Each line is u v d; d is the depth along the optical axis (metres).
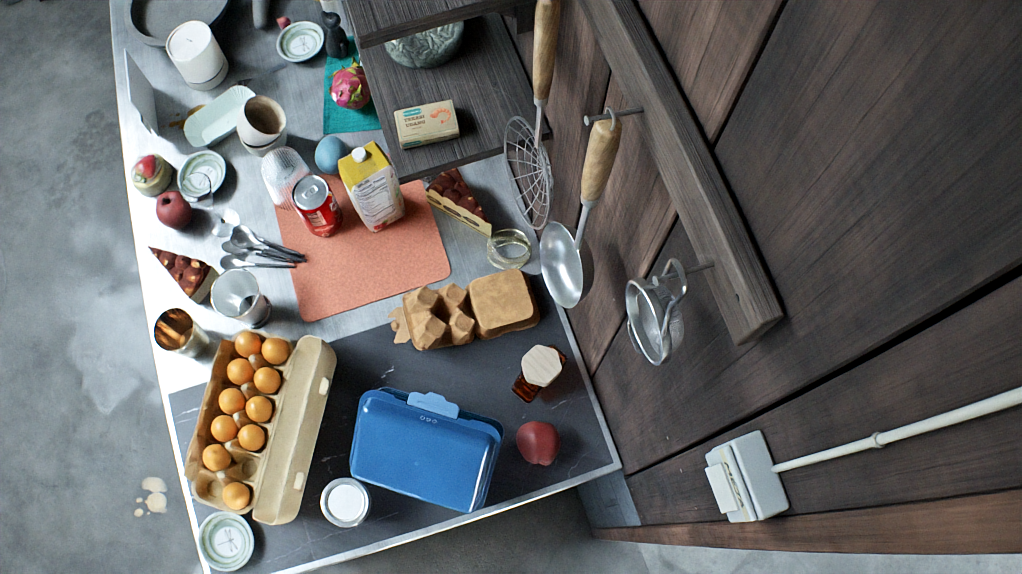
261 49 1.447
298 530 1.151
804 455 0.498
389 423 1.050
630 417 1.035
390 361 1.242
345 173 1.141
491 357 1.245
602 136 0.548
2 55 2.418
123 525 1.897
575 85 0.785
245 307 1.257
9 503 1.904
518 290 1.243
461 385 1.230
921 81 0.275
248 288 1.242
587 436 1.202
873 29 0.294
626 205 0.746
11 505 1.903
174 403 1.216
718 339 0.606
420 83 0.977
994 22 0.224
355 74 1.334
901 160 0.305
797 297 0.446
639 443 1.028
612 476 1.332
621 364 0.990
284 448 1.167
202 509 1.158
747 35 0.403
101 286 2.124
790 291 0.453
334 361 1.141
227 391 1.167
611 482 1.364
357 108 1.355
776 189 0.431
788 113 0.389
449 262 1.299
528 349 1.249
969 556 1.859
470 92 0.972
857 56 0.312
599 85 0.704
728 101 0.455
